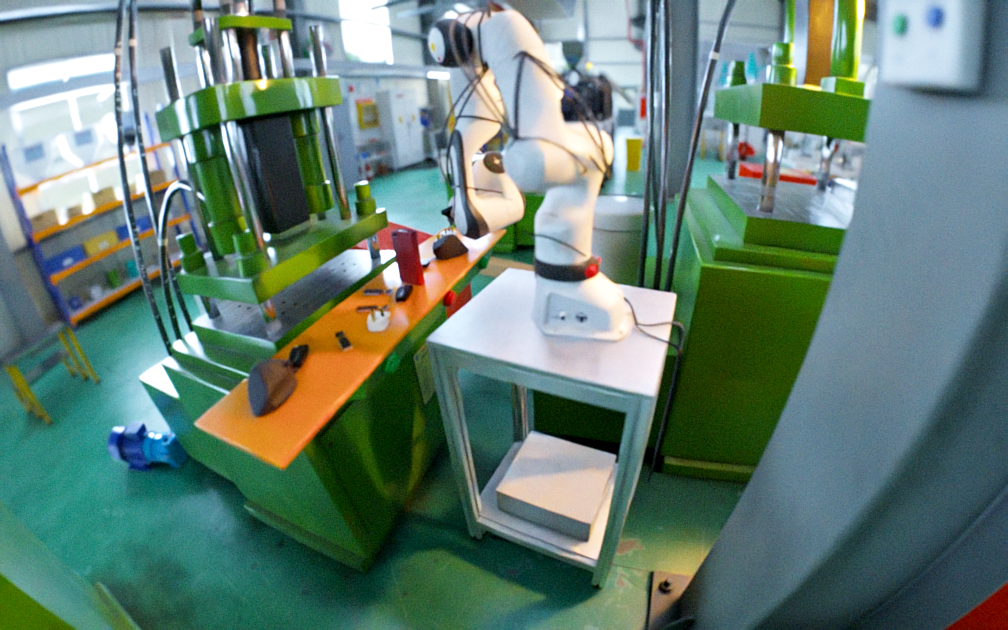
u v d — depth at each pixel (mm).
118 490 1258
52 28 2090
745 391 1110
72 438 1507
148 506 1213
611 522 810
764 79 15131
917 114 238
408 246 956
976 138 169
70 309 2905
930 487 376
